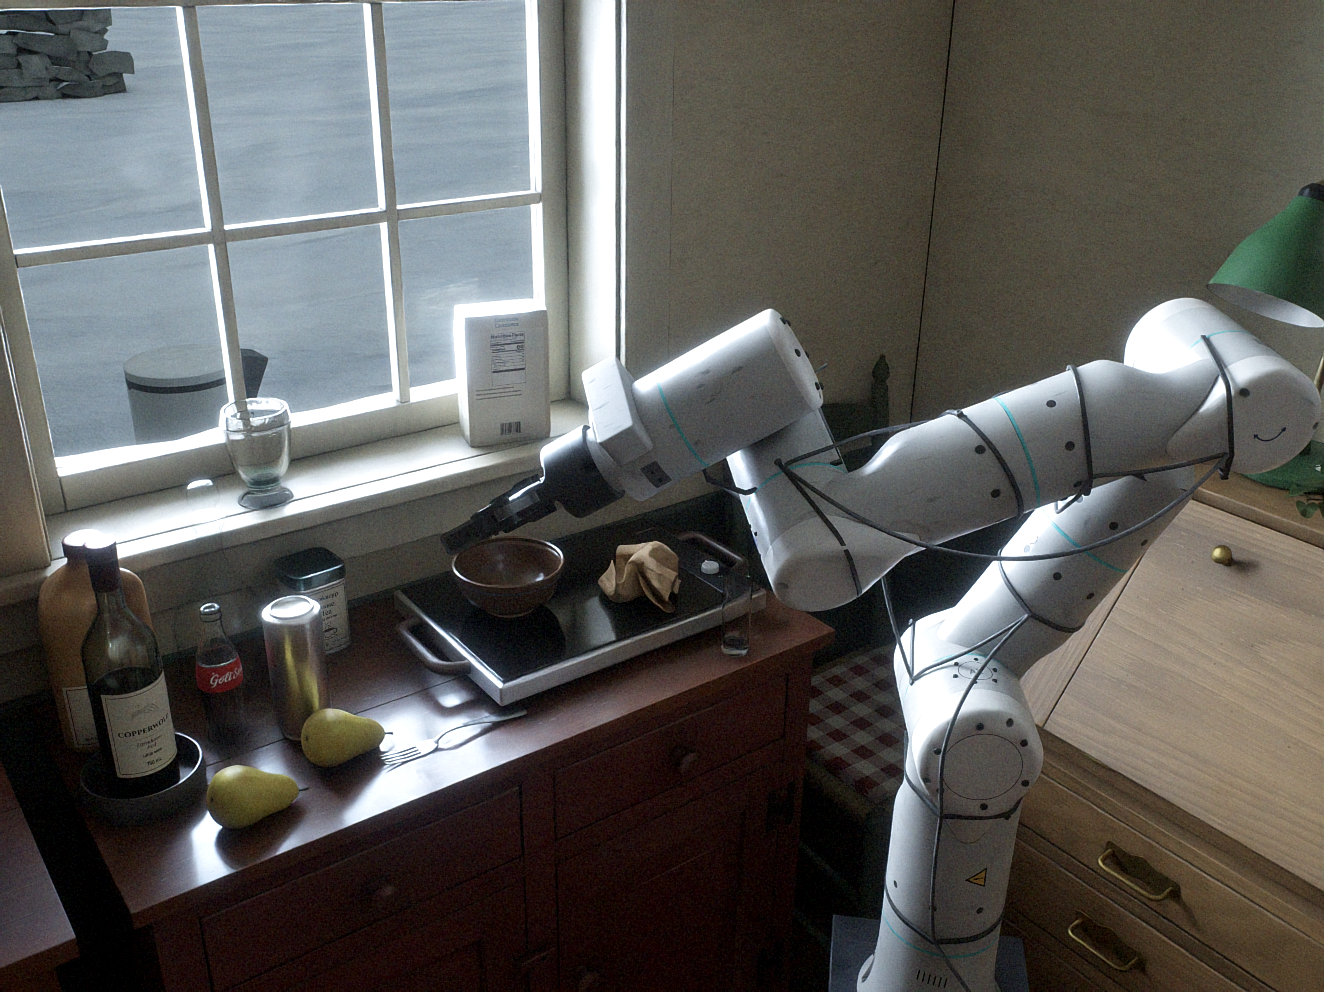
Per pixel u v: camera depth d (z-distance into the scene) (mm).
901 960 1308
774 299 2074
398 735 1497
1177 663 1535
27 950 1120
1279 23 1674
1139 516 1147
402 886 1447
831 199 2076
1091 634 1619
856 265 2165
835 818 2641
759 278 2038
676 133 1841
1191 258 1857
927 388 2344
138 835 1324
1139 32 1838
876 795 1965
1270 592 1498
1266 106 1714
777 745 1786
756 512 1097
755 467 1112
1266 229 1451
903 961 1306
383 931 1453
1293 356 1767
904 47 2057
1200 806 1454
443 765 1445
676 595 1731
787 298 2092
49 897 1181
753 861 1847
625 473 1090
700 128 1865
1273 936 1398
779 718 1766
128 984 1557
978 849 1221
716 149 1896
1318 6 1629
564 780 1548
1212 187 1805
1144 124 1867
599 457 1107
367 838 1391
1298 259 1414
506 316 1788
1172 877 1492
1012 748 1156
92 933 1711
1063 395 1052
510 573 1736
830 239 2106
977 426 1058
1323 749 1396
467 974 1572
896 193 2164
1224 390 1028
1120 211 1933
